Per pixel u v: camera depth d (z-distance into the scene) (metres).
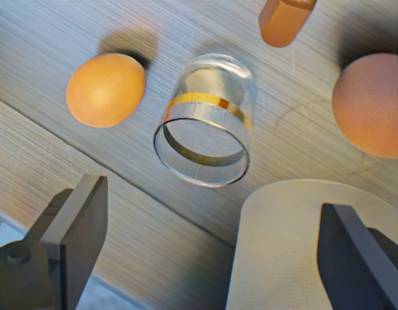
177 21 0.225
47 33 0.272
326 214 0.103
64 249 0.088
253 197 0.275
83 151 0.335
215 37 0.221
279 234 0.231
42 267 0.080
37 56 0.290
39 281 0.076
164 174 0.308
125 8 0.234
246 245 0.248
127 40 0.247
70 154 0.329
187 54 0.235
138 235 0.304
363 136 0.169
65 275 0.089
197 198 0.309
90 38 0.259
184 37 0.229
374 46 0.188
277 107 0.231
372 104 0.161
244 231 0.261
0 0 0.272
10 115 0.333
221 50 0.224
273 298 0.203
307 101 0.220
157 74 0.253
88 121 0.237
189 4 0.215
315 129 0.229
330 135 0.227
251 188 0.278
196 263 0.305
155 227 0.313
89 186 0.114
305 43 0.202
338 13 0.186
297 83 0.217
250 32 0.210
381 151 0.169
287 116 0.231
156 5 0.224
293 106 0.226
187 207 0.321
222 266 0.311
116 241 0.294
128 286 0.276
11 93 0.329
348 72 0.175
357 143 0.176
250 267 0.230
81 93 0.231
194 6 0.215
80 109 0.233
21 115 0.337
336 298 0.093
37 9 0.263
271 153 0.253
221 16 0.212
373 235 0.096
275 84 0.222
